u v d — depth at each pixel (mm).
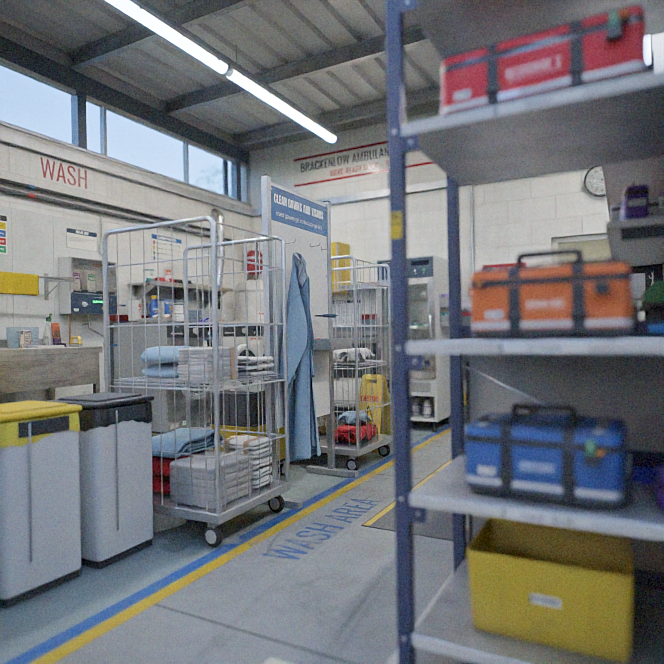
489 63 1414
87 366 4051
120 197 5103
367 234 6130
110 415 2284
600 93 1240
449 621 1530
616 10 1254
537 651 1379
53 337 4222
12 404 2171
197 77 5197
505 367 1947
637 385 1752
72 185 4659
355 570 2193
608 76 1277
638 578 1716
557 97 1283
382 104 5790
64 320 4567
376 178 6073
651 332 1569
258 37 4584
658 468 1370
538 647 1397
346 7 4128
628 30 1255
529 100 1313
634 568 1760
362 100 5833
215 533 2444
